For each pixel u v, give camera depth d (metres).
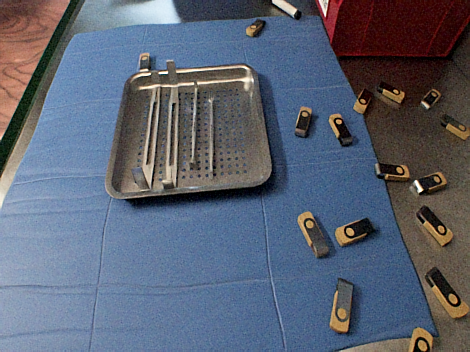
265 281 0.362
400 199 0.418
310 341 0.326
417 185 0.419
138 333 0.334
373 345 0.321
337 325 0.324
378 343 0.321
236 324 0.337
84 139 0.492
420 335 0.313
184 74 0.548
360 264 0.370
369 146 0.469
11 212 0.420
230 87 0.549
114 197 0.405
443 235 0.374
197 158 0.463
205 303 0.350
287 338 0.328
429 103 0.505
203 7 0.706
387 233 0.391
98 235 0.399
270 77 0.561
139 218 0.412
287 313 0.342
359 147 0.469
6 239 0.398
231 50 0.611
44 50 0.787
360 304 0.345
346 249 0.381
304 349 0.322
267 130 0.492
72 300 0.353
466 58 0.557
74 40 0.654
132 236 0.398
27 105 0.707
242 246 0.386
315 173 0.444
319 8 0.632
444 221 0.397
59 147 0.484
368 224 0.386
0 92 0.697
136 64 0.594
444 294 0.334
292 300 0.350
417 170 0.444
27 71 0.739
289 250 0.382
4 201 0.430
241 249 0.384
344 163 0.452
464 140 0.474
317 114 0.508
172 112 0.518
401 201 0.416
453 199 0.415
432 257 0.371
